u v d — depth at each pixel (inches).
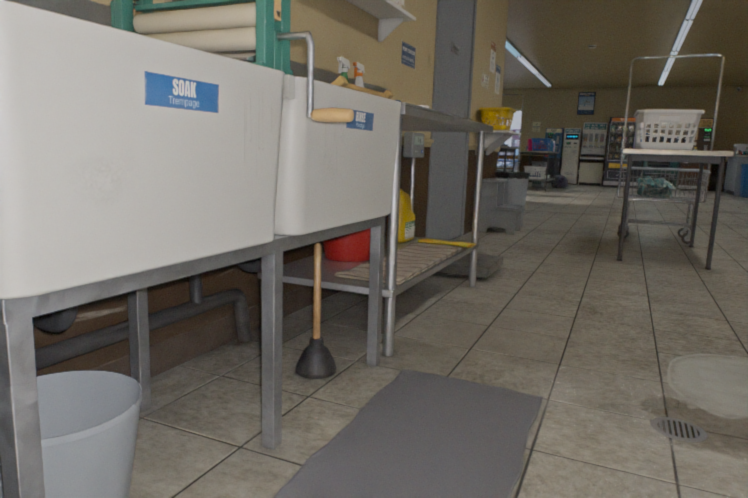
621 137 585.60
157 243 35.81
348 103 56.91
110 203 32.07
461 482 48.64
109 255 32.53
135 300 58.10
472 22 185.45
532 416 61.07
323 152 53.66
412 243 112.63
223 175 40.76
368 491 46.92
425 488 47.60
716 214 147.88
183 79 35.81
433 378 70.63
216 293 76.82
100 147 30.94
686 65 450.64
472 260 120.87
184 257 38.26
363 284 79.90
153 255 35.65
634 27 327.81
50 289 29.39
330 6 100.13
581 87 611.01
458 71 176.33
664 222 208.21
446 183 176.32
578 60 443.88
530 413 61.78
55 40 27.71
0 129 26.20
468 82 188.14
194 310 71.47
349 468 50.23
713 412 64.32
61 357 54.72
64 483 35.76
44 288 29.07
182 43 50.78
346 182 59.02
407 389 67.34
